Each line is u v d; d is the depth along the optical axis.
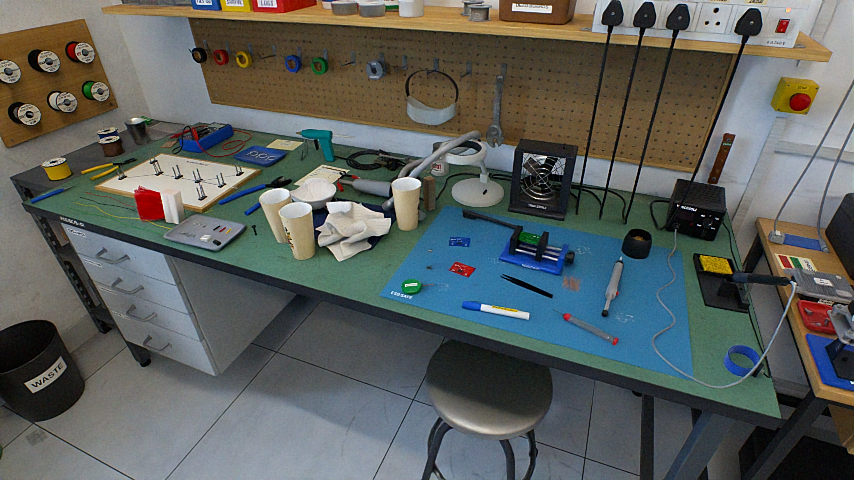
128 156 1.545
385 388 1.653
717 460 1.407
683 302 0.913
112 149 1.586
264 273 1.006
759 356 0.796
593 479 1.367
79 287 1.768
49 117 1.548
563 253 0.988
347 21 1.098
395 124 1.480
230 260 1.047
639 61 1.117
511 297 0.931
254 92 1.629
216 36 1.560
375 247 1.085
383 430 1.513
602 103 1.204
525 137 1.337
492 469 1.398
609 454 1.432
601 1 0.877
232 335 1.516
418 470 1.398
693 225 1.083
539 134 1.316
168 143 1.631
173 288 1.273
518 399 1.034
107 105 1.729
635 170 1.280
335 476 1.384
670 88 1.123
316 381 1.680
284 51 1.489
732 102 1.099
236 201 1.275
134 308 1.436
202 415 1.561
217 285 1.404
